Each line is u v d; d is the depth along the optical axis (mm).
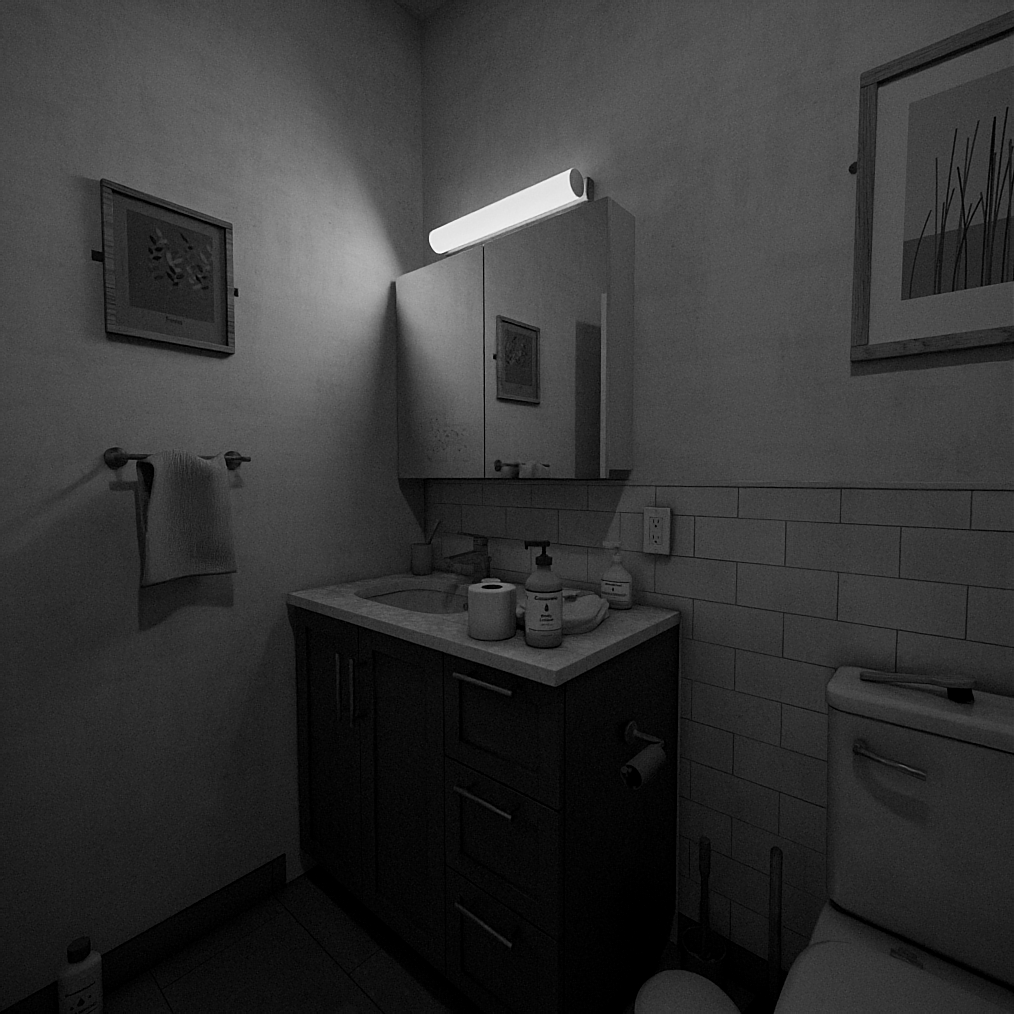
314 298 1576
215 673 1402
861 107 1024
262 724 1501
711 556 1259
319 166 1575
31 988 1146
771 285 1158
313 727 1509
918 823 875
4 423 1082
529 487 1604
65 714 1171
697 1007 925
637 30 1332
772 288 1157
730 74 1195
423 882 1217
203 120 1338
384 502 1789
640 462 1375
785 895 1185
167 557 1241
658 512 1320
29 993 1144
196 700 1369
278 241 1490
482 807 1083
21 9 1083
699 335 1263
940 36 964
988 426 943
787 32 1120
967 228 942
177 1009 1207
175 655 1329
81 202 1163
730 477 1231
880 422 1043
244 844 1475
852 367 1069
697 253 1258
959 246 949
